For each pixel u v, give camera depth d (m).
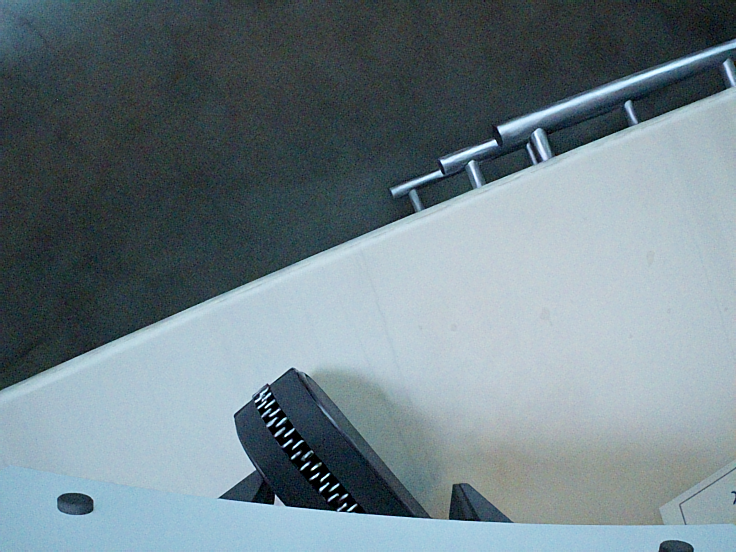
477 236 0.237
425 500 0.238
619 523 0.248
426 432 0.238
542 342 0.241
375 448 0.236
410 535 0.115
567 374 0.243
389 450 0.236
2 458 0.221
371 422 0.235
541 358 0.241
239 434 0.199
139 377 0.226
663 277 0.246
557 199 0.240
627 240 0.244
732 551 0.110
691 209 0.246
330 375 0.233
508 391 0.240
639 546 0.113
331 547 0.107
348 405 0.234
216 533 0.107
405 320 0.235
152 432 0.227
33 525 0.098
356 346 0.234
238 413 0.209
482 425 0.240
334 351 0.233
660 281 0.246
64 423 0.223
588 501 0.246
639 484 0.248
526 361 0.241
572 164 0.240
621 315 0.244
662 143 0.244
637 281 0.245
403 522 0.121
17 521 0.098
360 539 0.111
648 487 0.248
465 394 0.239
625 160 0.242
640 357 0.246
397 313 0.235
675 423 0.249
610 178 0.242
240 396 0.230
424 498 0.238
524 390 0.241
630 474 0.247
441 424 0.238
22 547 0.089
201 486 0.230
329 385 0.233
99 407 0.225
